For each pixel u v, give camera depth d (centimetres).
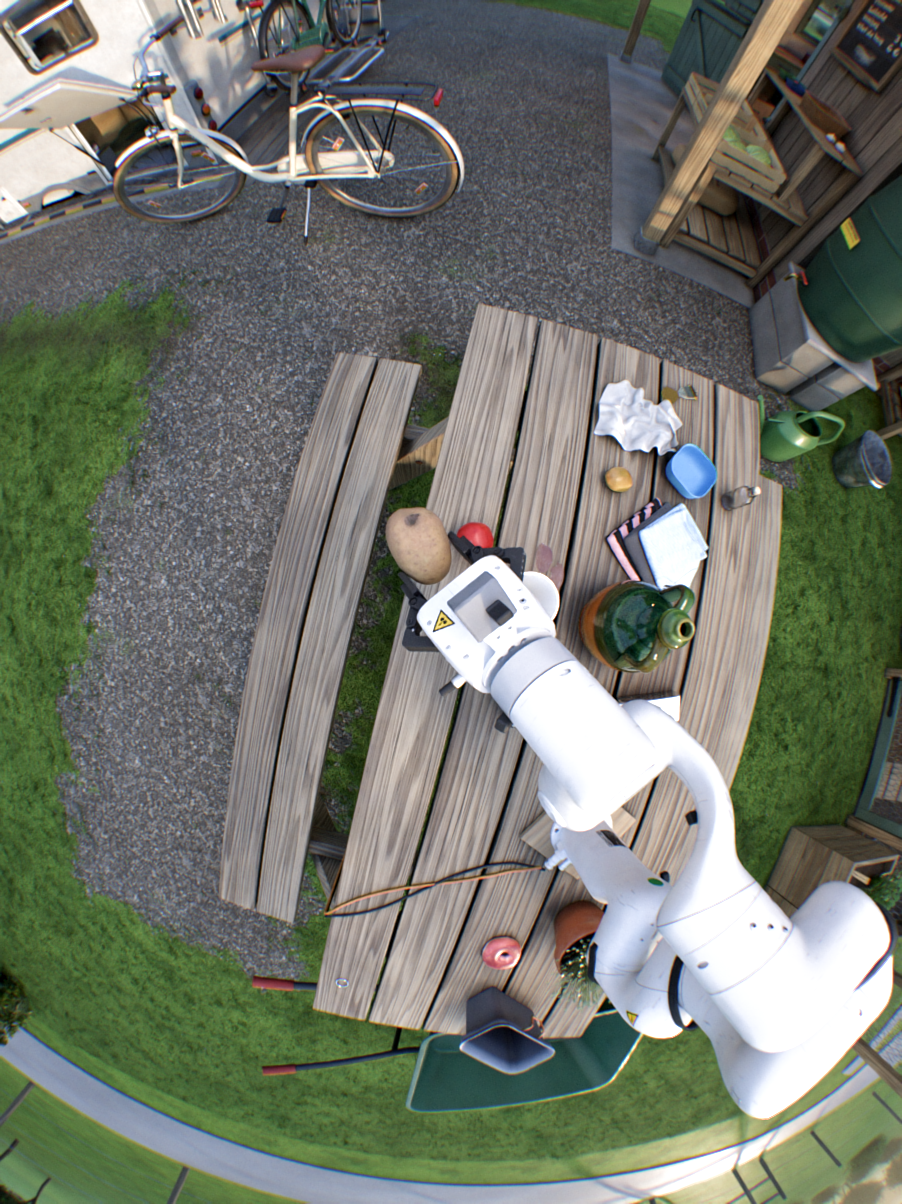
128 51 62.8
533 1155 133.3
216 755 146.9
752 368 151.7
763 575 103.2
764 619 102.8
